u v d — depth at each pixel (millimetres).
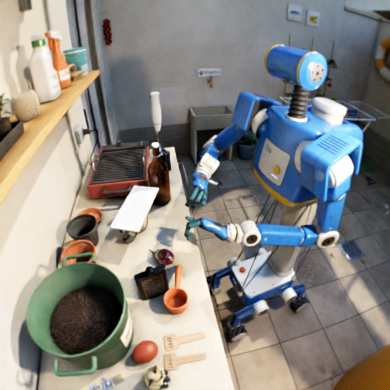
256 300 1353
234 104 2961
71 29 1731
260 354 1317
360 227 2149
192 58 2524
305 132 740
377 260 1823
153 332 660
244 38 2465
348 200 2479
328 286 1673
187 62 2543
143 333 656
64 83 803
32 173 749
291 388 1132
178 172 1326
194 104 2873
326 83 2874
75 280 630
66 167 1091
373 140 3142
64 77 793
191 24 2286
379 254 1872
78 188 1245
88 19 1792
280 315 1521
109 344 475
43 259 753
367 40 2607
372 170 2994
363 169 2990
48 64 621
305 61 592
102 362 513
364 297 1563
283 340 1379
